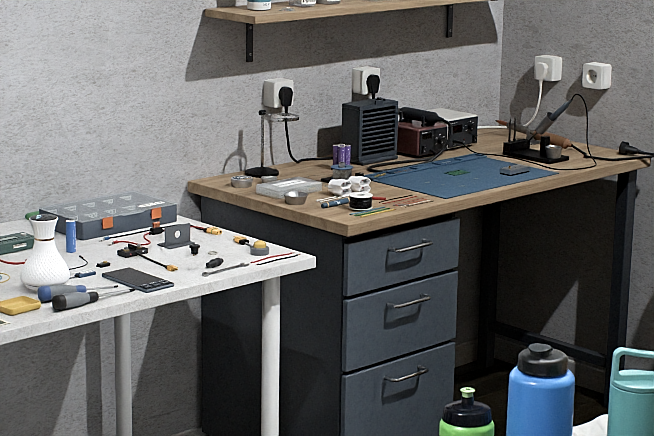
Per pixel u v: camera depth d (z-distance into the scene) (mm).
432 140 4453
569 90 4747
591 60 4671
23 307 3088
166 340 4193
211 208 4109
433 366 4061
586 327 4843
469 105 4856
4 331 2984
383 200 3955
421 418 4067
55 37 3774
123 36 3911
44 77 3774
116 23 3889
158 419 4225
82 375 4021
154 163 4053
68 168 3871
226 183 4108
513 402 2135
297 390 3975
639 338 4704
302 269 3498
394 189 4073
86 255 3499
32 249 3218
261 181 4137
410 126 4449
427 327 4015
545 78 4749
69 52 3810
